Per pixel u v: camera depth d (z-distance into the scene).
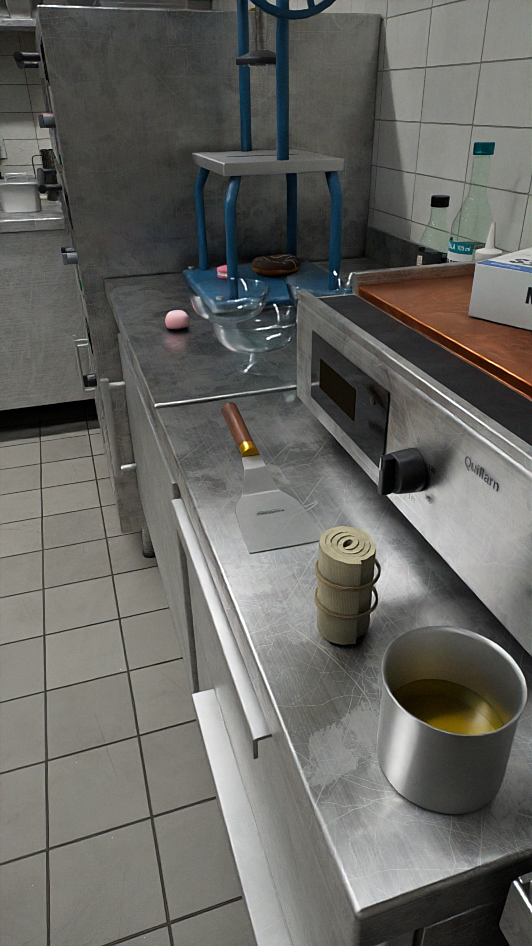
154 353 1.097
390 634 0.518
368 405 0.647
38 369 2.613
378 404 0.625
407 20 1.396
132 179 1.486
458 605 0.547
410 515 0.601
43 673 1.633
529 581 0.446
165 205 1.534
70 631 1.760
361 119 1.579
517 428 0.480
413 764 0.378
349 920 0.354
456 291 0.775
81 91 1.378
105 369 1.677
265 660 0.495
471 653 0.419
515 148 1.141
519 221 1.160
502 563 0.473
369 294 0.776
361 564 0.466
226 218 1.224
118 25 1.344
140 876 1.207
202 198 1.453
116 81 1.388
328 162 1.237
